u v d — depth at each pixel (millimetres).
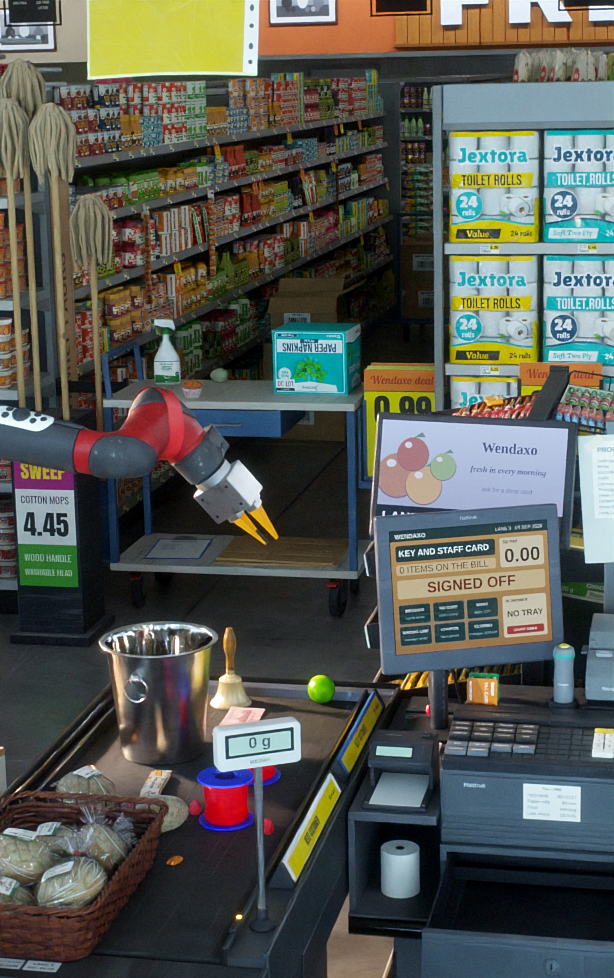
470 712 3290
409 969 3238
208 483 3245
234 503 3258
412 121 20238
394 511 3617
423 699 3702
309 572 7207
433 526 3398
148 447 3118
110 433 3125
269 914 2767
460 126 6647
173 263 10054
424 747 3230
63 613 6982
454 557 3408
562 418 3792
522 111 6597
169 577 7806
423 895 3256
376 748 3241
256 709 3672
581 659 3739
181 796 3255
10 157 6640
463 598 3415
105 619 7171
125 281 9420
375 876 3337
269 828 3080
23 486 6909
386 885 3254
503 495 3538
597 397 4112
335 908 3111
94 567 7085
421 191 17796
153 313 9192
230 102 11248
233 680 3699
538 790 3119
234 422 7141
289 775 3341
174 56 2470
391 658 3391
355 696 3730
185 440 3212
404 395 7074
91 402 8297
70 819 3165
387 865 3244
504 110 6610
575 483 3667
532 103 6584
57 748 3442
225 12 2436
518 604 3438
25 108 6784
